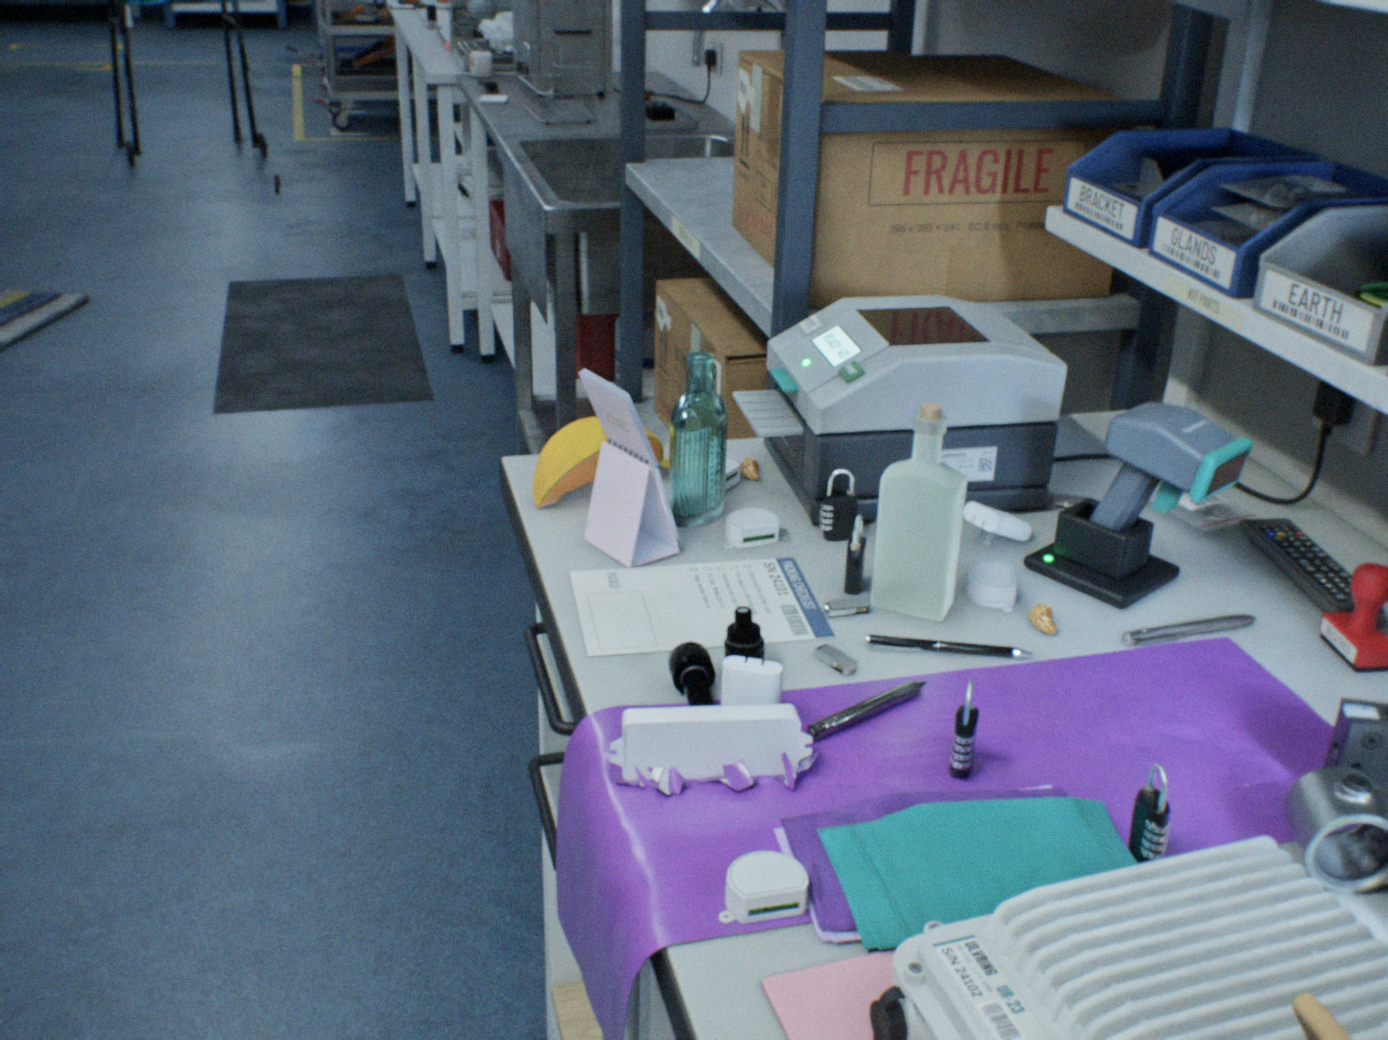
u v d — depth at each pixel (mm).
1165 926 765
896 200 1642
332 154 7033
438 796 2418
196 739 2543
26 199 6013
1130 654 1196
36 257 5241
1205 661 1188
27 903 2147
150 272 5119
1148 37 1798
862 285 1677
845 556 1344
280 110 8044
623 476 1305
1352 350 1107
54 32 10549
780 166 1577
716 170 2353
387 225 5831
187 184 6357
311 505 3426
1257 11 1493
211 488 3493
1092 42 1927
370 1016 1967
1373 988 722
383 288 5027
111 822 2326
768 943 870
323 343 4477
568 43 3695
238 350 4389
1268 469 1567
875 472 1381
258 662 2781
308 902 2170
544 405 3526
